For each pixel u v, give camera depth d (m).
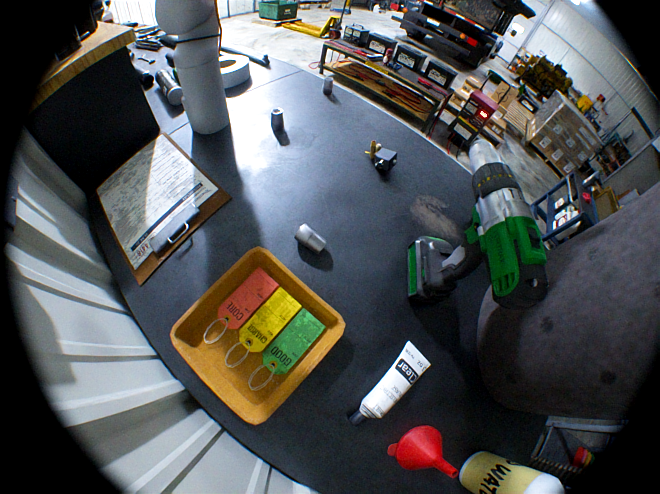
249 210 0.367
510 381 0.243
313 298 0.297
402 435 0.248
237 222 0.353
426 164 0.504
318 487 0.191
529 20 5.456
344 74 2.299
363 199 0.420
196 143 0.412
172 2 0.155
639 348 0.074
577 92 6.130
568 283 0.194
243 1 3.605
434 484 0.204
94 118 0.241
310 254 0.353
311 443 0.226
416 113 2.151
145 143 0.389
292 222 0.372
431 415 0.267
